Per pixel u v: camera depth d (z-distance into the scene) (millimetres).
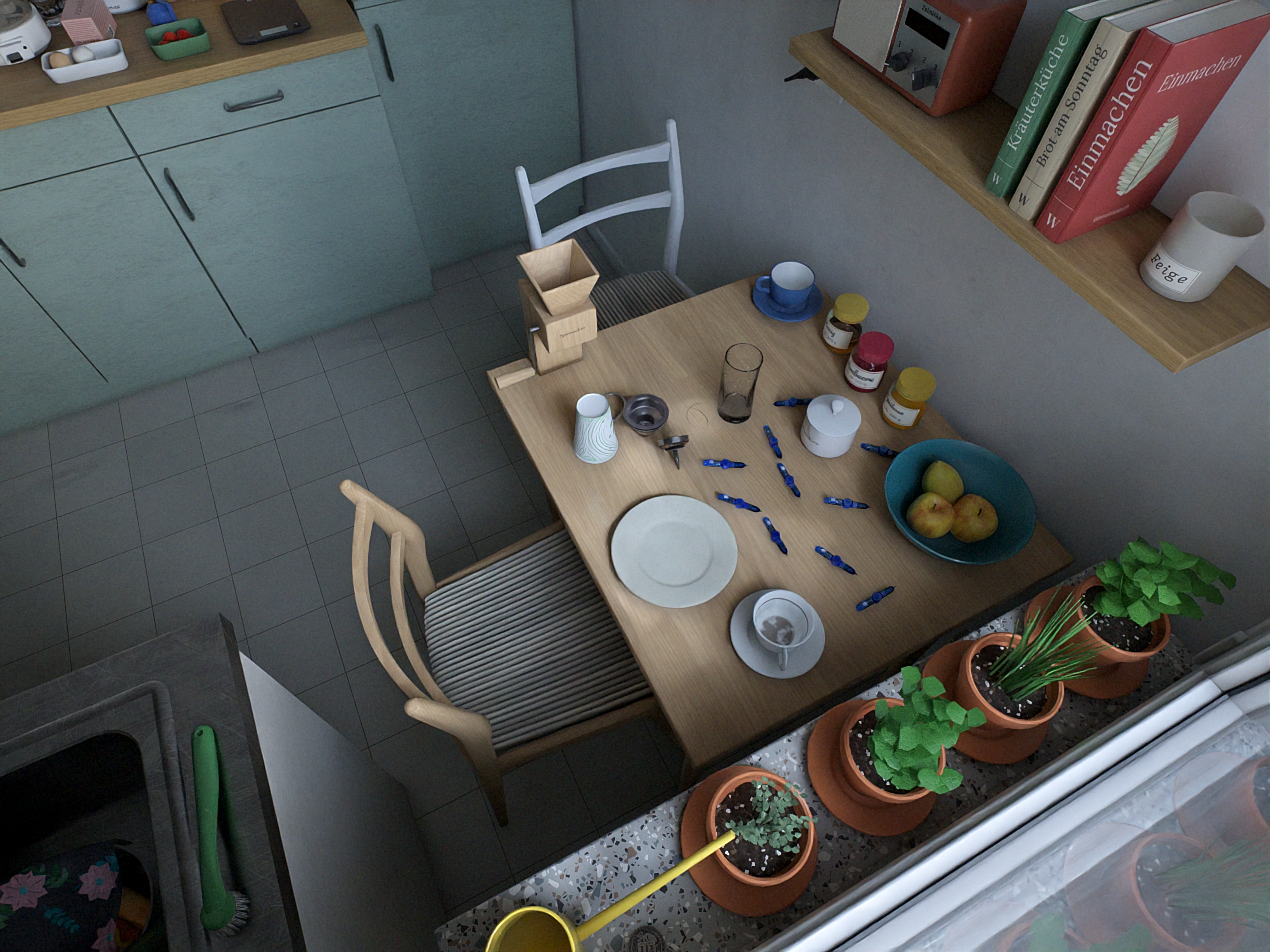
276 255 2137
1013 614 964
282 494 2119
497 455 2198
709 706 1056
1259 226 745
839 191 1399
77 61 1644
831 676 1081
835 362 1418
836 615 1133
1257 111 762
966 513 1155
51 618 1908
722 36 1547
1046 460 1193
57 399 2162
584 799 1677
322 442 2220
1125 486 1078
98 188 1798
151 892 858
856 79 1041
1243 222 766
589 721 1354
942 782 705
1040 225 858
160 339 2168
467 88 2157
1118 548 1131
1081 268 828
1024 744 860
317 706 1788
